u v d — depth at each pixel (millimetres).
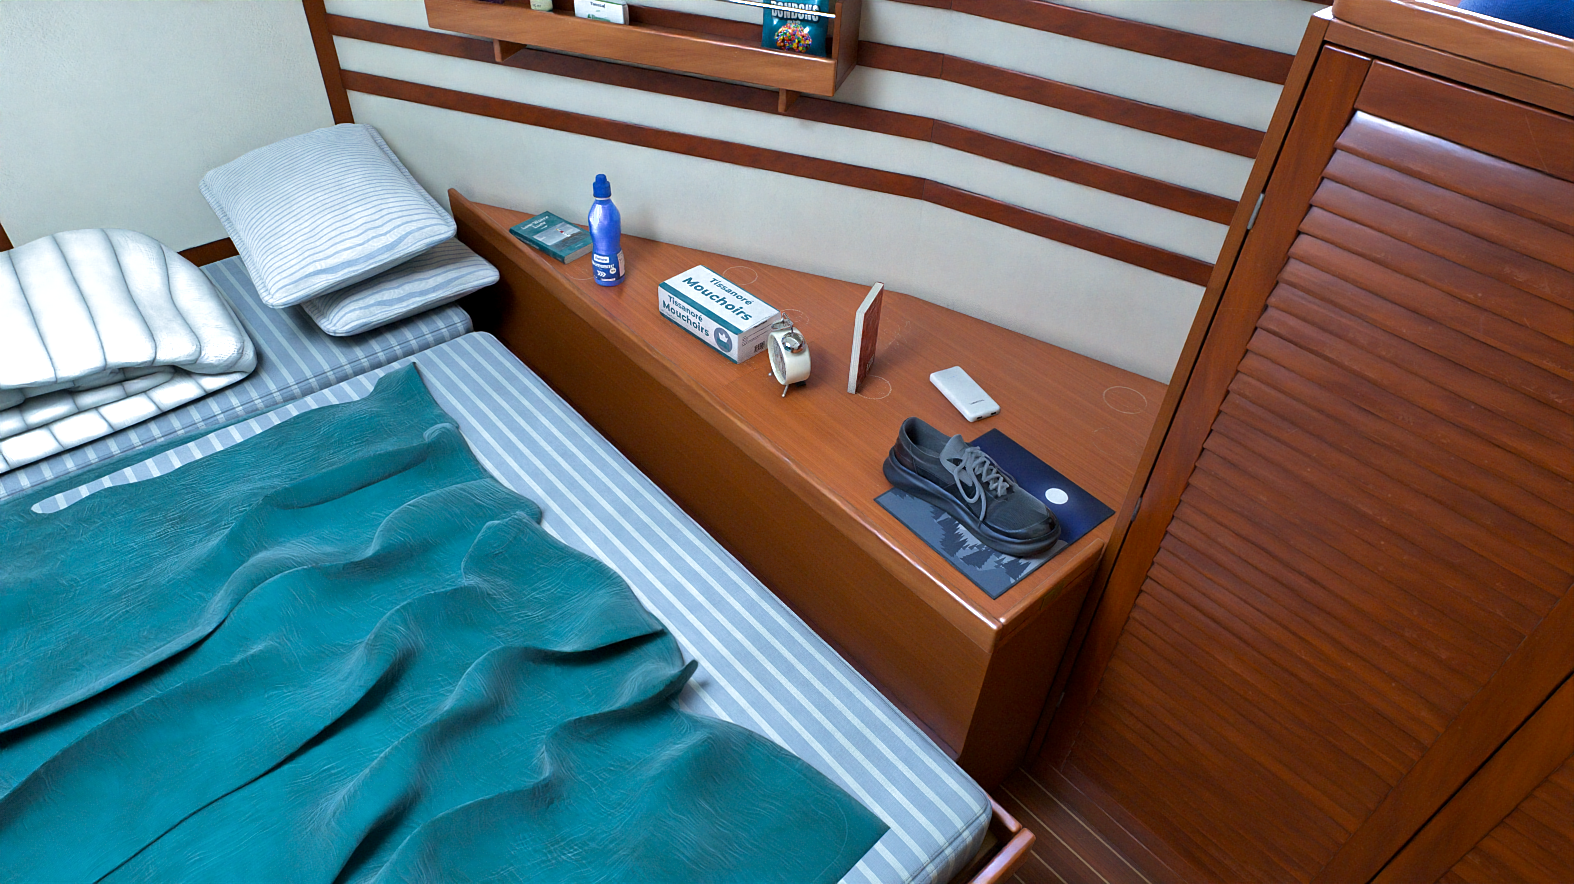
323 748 1281
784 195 2014
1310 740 1358
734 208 2071
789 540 1705
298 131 2171
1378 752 1280
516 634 1426
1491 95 895
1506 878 1218
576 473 1693
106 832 1181
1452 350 1011
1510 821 1179
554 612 1459
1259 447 1229
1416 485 1096
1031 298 1918
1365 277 1048
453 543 1536
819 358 1878
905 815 1250
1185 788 1588
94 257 1786
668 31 1843
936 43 1728
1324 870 1433
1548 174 899
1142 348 1854
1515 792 1157
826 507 1559
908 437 1624
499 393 1847
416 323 2009
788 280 2083
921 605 1477
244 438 1721
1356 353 1093
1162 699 1547
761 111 1907
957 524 1556
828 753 1309
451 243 2055
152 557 1507
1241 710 1429
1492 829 1202
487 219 2143
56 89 1840
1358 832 1358
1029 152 1747
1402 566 1156
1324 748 1346
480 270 2042
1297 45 1448
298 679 1346
